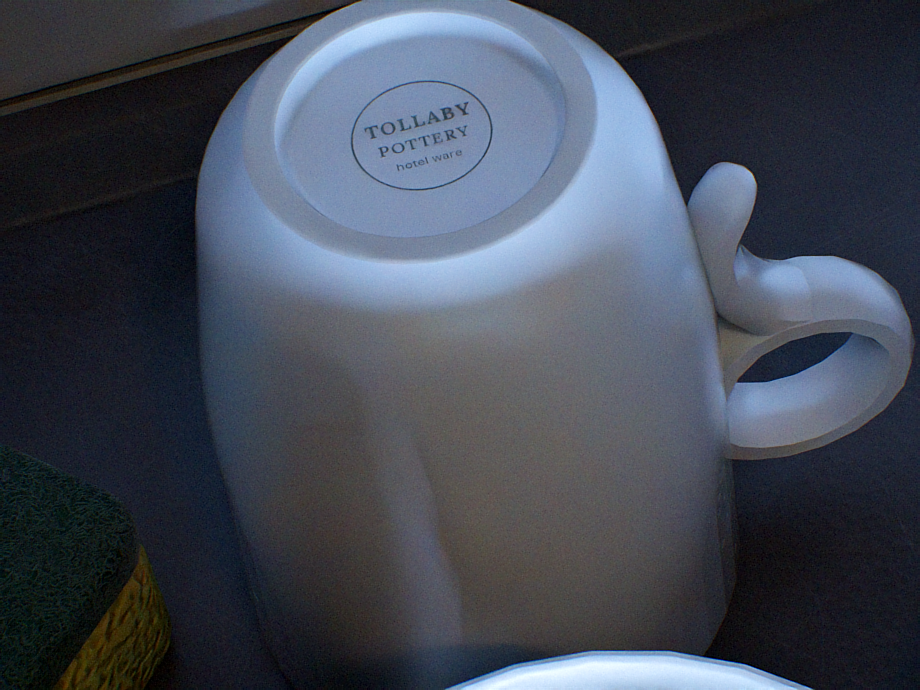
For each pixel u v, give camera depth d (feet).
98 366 1.411
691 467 1.161
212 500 1.356
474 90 1.087
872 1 1.504
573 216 1.042
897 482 1.323
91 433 1.387
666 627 1.222
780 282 1.207
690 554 1.204
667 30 1.497
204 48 1.506
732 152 1.452
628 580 1.170
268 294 1.054
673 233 1.093
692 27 1.500
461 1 1.102
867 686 1.261
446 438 1.067
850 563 1.299
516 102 1.081
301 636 1.225
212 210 1.080
